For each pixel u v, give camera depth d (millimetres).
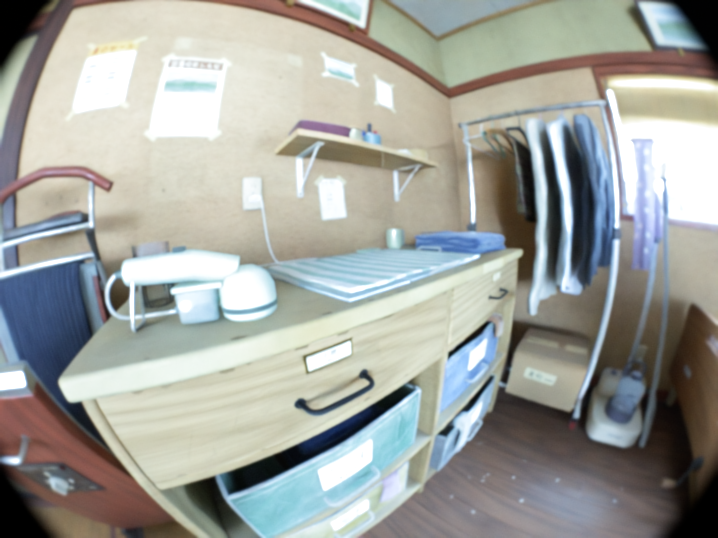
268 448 230
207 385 182
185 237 547
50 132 193
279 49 604
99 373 105
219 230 610
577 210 739
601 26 369
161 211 491
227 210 617
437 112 1231
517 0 625
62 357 200
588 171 503
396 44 962
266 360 222
